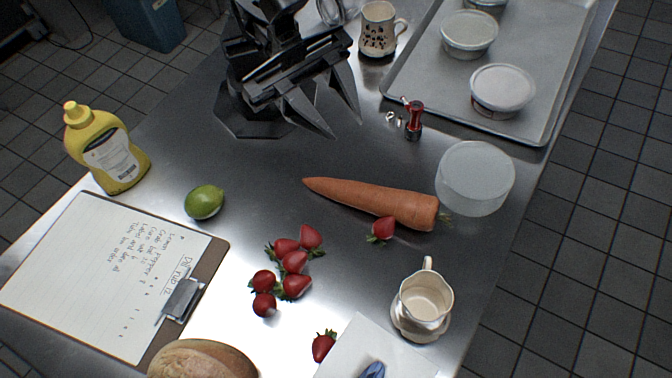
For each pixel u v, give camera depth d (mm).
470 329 643
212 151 849
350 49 976
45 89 2255
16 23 2326
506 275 1588
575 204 1720
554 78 887
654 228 1648
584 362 1421
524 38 953
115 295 701
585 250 1619
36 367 655
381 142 834
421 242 721
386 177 792
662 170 1776
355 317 593
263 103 533
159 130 886
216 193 743
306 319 666
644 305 1504
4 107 2174
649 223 1659
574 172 1797
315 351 602
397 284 686
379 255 713
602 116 1938
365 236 733
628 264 1582
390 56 956
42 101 2211
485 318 1513
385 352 567
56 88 2254
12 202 1897
